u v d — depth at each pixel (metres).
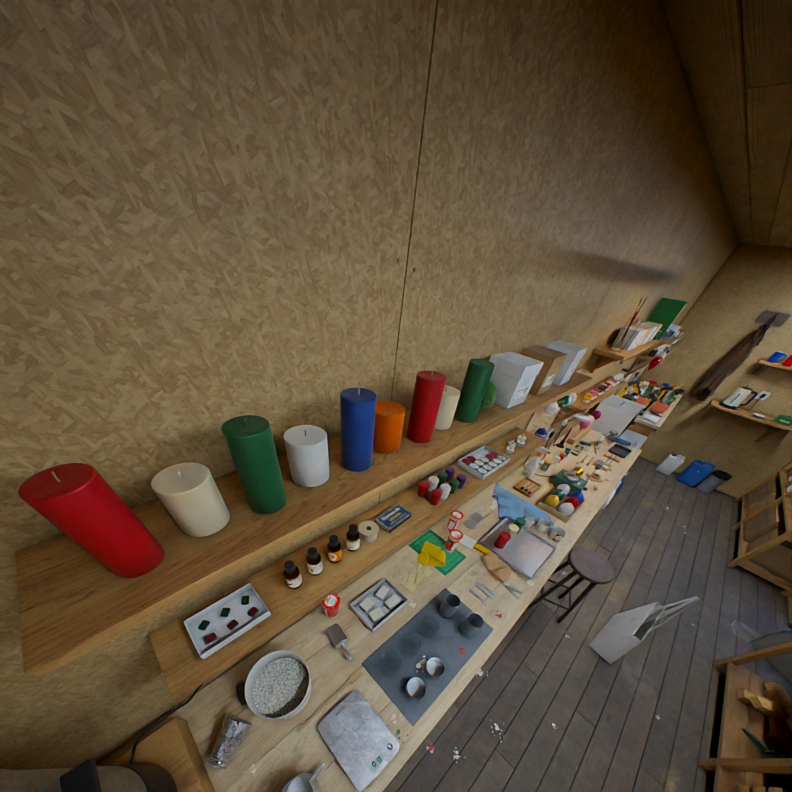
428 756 1.483
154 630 0.572
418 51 0.301
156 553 0.330
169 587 0.317
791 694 1.847
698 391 3.273
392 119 0.324
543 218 0.601
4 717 0.455
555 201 0.594
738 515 3.269
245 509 0.413
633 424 2.621
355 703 0.841
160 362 0.321
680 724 1.673
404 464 0.527
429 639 1.011
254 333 0.369
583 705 1.711
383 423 0.499
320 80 0.267
